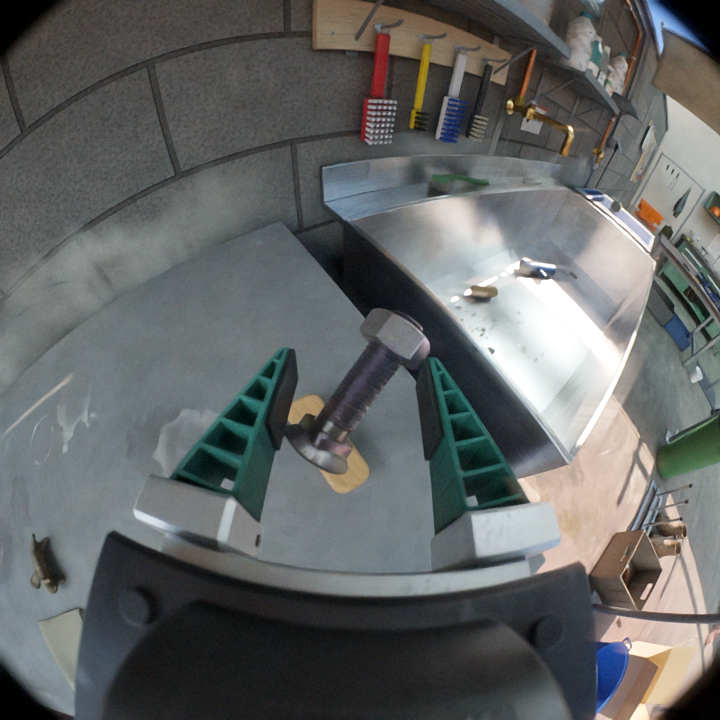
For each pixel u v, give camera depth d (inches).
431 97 14.95
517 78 14.56
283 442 10.00
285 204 18.04
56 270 9.61
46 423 8.78
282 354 3.50
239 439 2.74
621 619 19.62
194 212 14.30
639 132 33.28
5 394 8.90
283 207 18.16
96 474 8.16
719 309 36.16
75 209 8.32
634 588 21.45
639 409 46.90
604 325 30.83
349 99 13.03
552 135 24.13
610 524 33.12
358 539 8.27
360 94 12.96
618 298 33.31
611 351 17.12
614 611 17.93
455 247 28.46
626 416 45.96
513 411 12.14
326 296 13.89
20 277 7.49
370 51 9.72
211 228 16.04
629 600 17.86
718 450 18.76
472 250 31.14
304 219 20.13
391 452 10.00
